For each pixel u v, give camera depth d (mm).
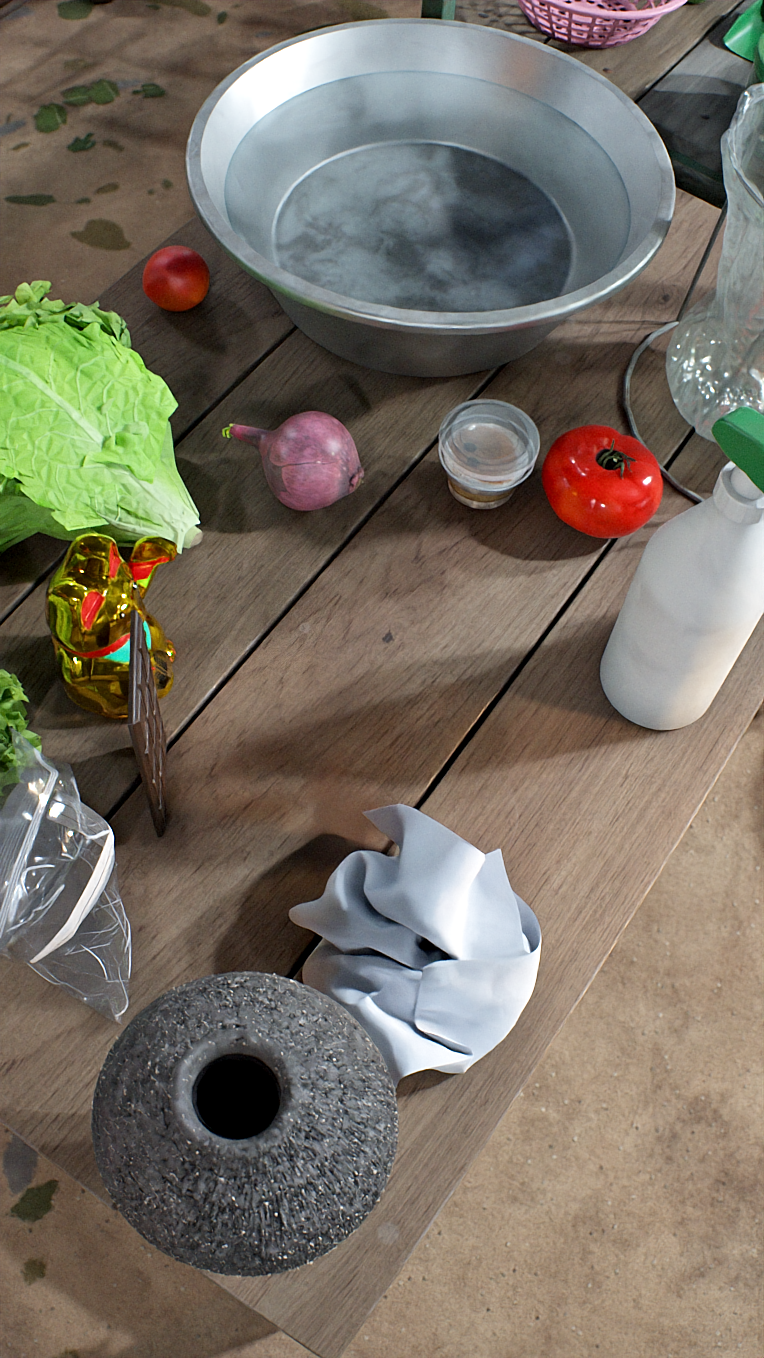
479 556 973
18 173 2177
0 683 810
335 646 925
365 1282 716
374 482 999
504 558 974
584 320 1104
